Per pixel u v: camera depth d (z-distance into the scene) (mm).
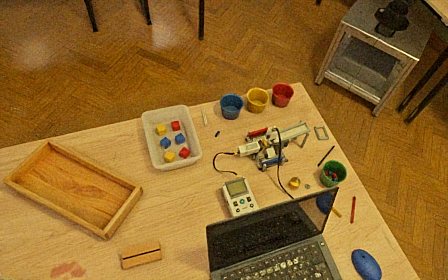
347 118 2145
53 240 803
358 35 1839
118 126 1015
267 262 848
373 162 1981
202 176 969
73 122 1794
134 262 783
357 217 977
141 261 787
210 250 732
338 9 2836
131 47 2181
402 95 2358
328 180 975
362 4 1962
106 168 878
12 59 1963
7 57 1965
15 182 846
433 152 2104
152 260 794
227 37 2393
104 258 800
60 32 2151
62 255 788
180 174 960
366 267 863
